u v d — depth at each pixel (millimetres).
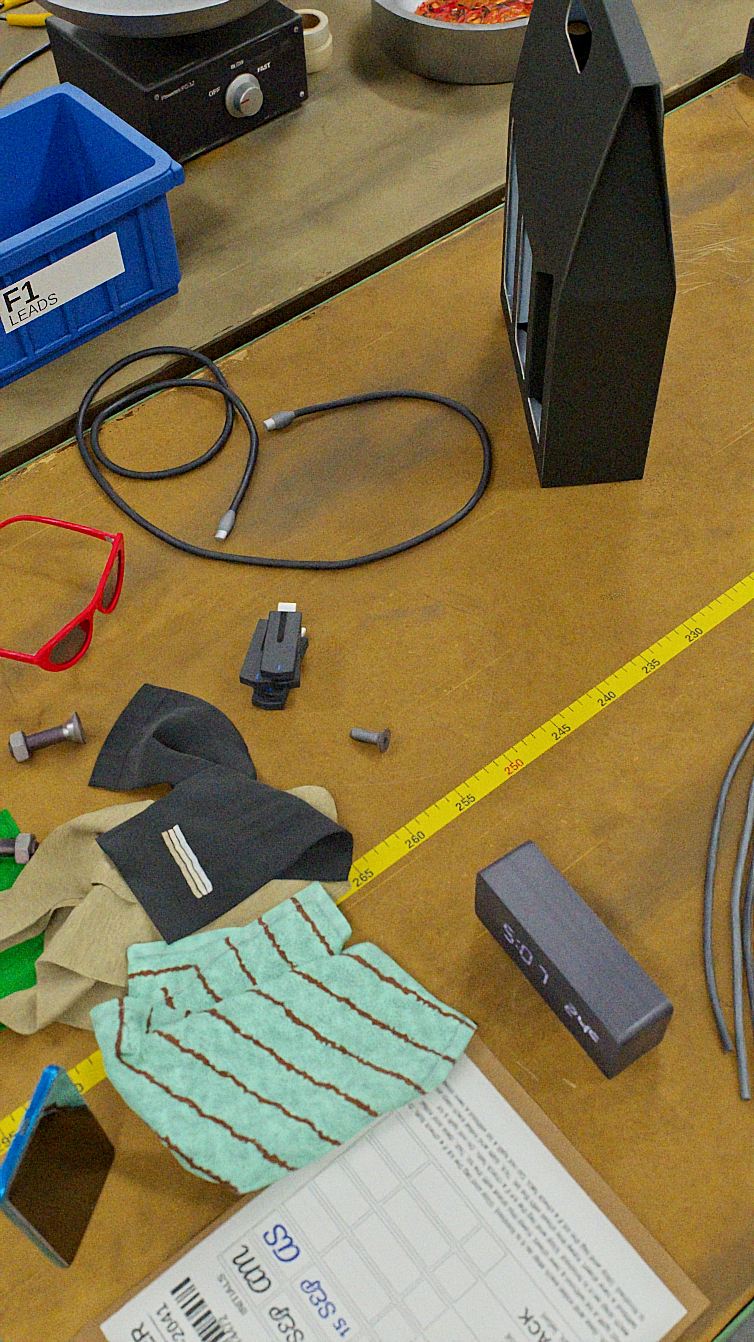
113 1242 847
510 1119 878
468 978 940
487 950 952
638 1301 812
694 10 1674
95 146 1366
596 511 1194
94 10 1347
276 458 1249
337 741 1061
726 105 1553
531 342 1180
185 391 1307
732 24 1652
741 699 1070
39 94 1349
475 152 1520
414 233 1443
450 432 1260
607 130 940
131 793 1040
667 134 1525
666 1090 889
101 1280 835
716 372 1293
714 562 1154
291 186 1497
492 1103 884
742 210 1438
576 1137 874
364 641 1119
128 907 966
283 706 1078
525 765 1041
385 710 1077
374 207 1468
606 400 1131
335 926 950
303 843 974
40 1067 915
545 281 1127
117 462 1254
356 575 1160
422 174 1500
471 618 1129
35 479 1245
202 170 1521
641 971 866
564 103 1035
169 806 1007
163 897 966
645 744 1048
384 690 1088
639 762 1039
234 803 1003
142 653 1120
